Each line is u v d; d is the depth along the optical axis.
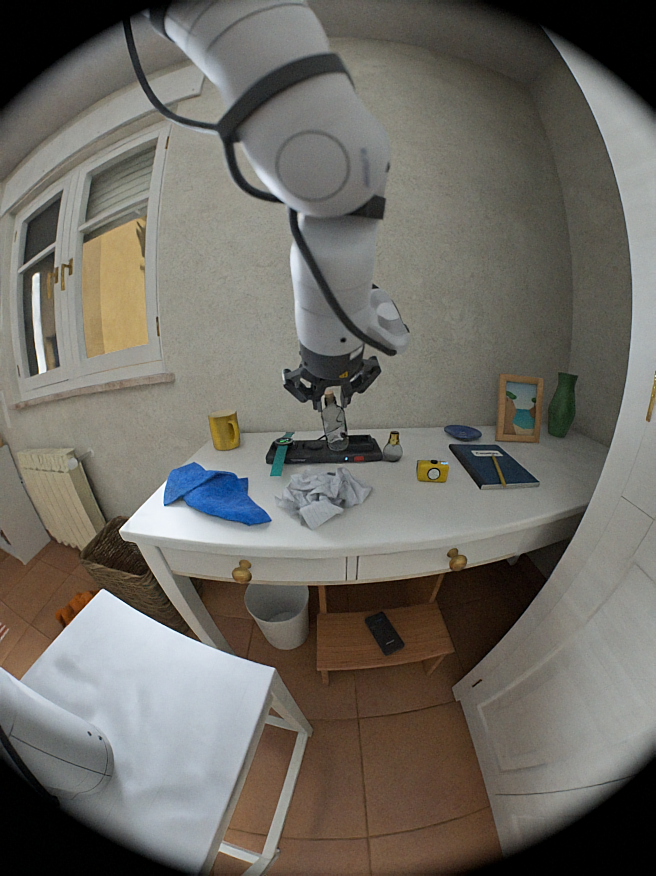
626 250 0.318
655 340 0.128
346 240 0.148
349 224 0.150
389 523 0.364
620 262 0.360
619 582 0.166
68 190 0.428
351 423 0.790
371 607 0.912
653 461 0.145
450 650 0.505
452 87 0.316
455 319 0.677
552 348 0.697
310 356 0.252
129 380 0.689
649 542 0.134
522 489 0.409
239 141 0.079
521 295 0.637
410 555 0.371
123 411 0.756
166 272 0.603
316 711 0.509
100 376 0.756
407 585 0.909
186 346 0.691
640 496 0.160
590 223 0.408
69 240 0.535
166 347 0.688
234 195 0.529
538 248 0.567
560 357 0.707
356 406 0.771
